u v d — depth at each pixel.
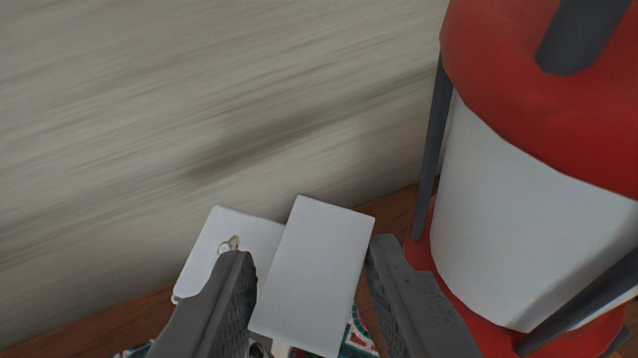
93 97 0.167
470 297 0.152
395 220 0.275
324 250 0.129
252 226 0.171
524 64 0.070
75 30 0.145
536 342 0.133
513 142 0.075
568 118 0.065
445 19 0.093
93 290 0.272
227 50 0.174
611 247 0.088
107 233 0.234
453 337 0.080
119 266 0.263
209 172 0.228
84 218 0.218
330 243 0.130
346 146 0.259
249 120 0.210
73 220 0.216
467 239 0.128
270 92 0.201
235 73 0.185
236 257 0.131
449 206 0.133
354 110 0.235
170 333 0.092
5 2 0.131
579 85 0.064
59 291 0.258
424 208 0.162
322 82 0.209
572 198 0.083
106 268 0.259
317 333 0.117
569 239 0.092
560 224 0.090
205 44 0.168
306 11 0.175
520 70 0.070
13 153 0.172
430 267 0.173
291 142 0.235
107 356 0.240
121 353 0.237
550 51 0.064
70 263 0.241
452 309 0.090
